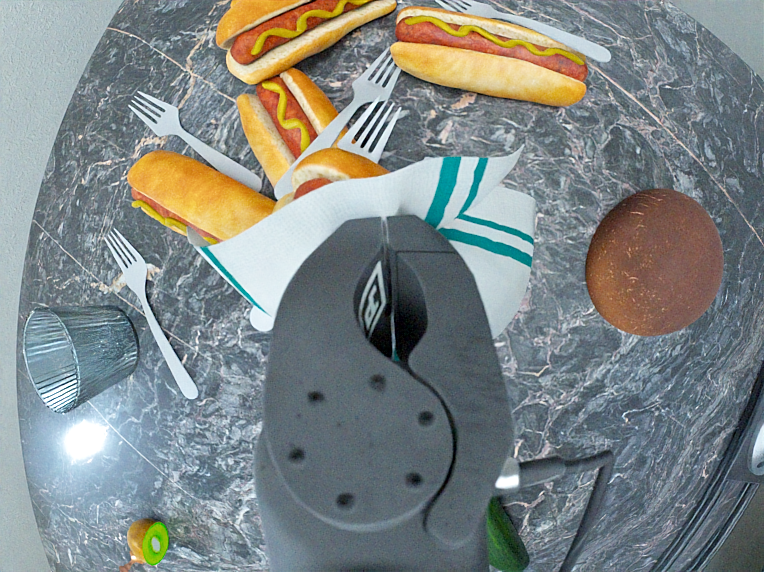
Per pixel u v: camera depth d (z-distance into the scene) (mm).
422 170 153
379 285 146
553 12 263
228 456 302
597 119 267
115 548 327
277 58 220
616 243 238
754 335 264
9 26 248
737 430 269
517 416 285
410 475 78
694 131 259
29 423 325
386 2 250
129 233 297
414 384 95
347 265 130
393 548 76
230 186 232
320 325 110
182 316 297
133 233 297
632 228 229
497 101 272
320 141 235
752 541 986
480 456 81
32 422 324
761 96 245
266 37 200
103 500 321
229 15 186
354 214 172
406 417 89
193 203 227
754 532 984
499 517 257
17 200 433
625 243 231
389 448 84
